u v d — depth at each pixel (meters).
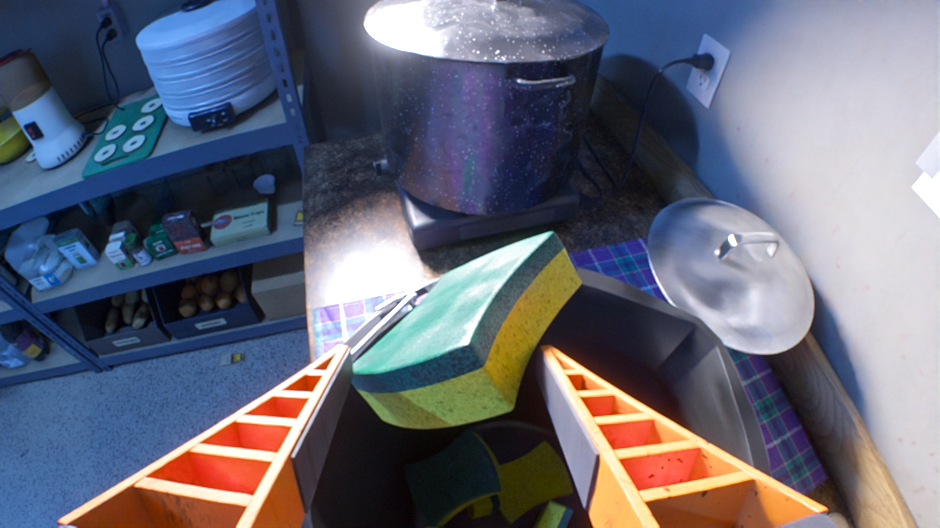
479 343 0.128
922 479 0.344
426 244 0.671
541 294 0.169
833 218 0.464
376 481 0.355
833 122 0.428
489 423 0.513
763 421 0.526
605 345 0.374
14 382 1.234
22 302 0.964
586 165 0.853
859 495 0.414
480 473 0.381
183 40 0.696
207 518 0.068
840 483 0.449
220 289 1.481
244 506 0.068
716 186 0.688
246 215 1.175
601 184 0.819
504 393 0.128
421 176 0.599
